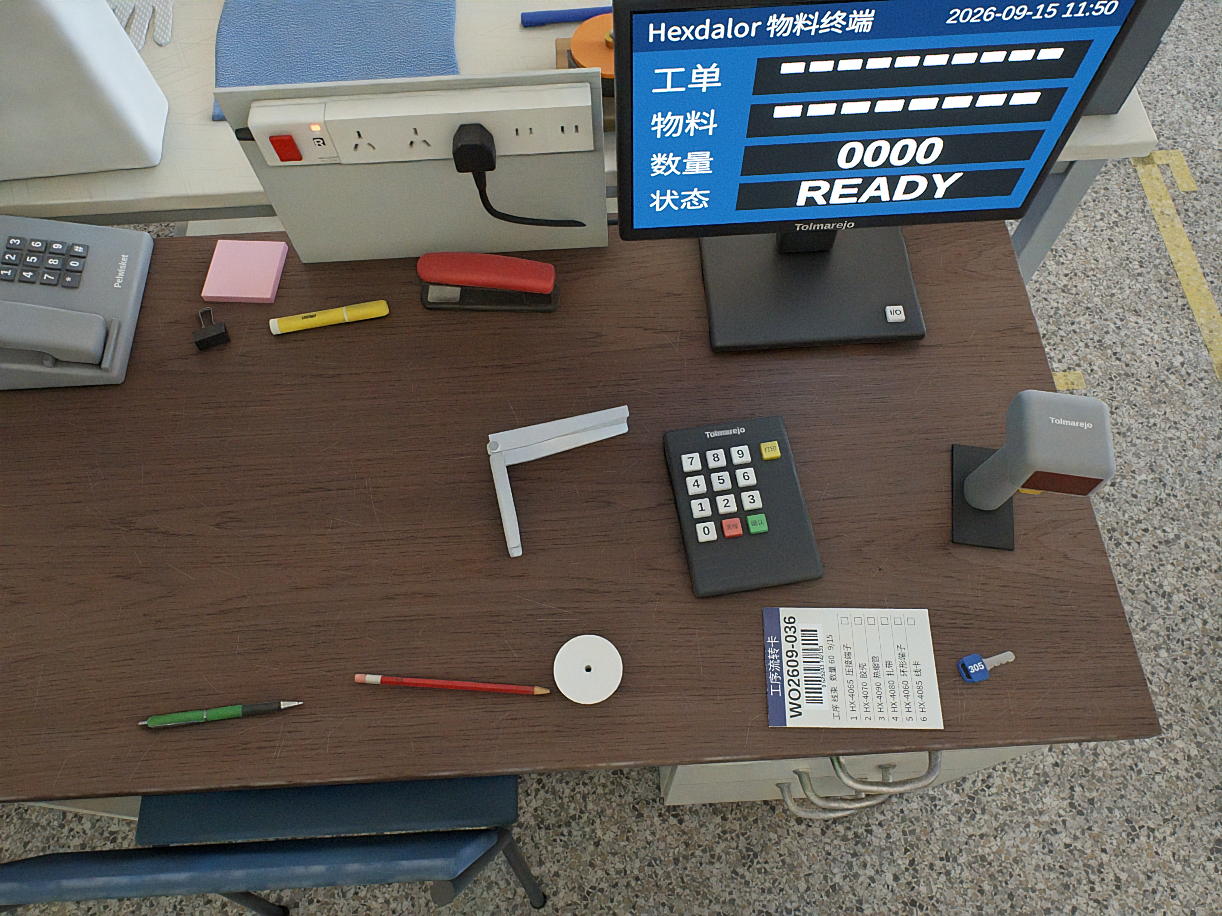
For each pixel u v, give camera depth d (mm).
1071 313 1834
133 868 707
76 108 959
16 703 789
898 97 731
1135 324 1819
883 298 931
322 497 869
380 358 937
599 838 1425
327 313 943
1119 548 1614
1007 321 939
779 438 868
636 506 858
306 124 779
